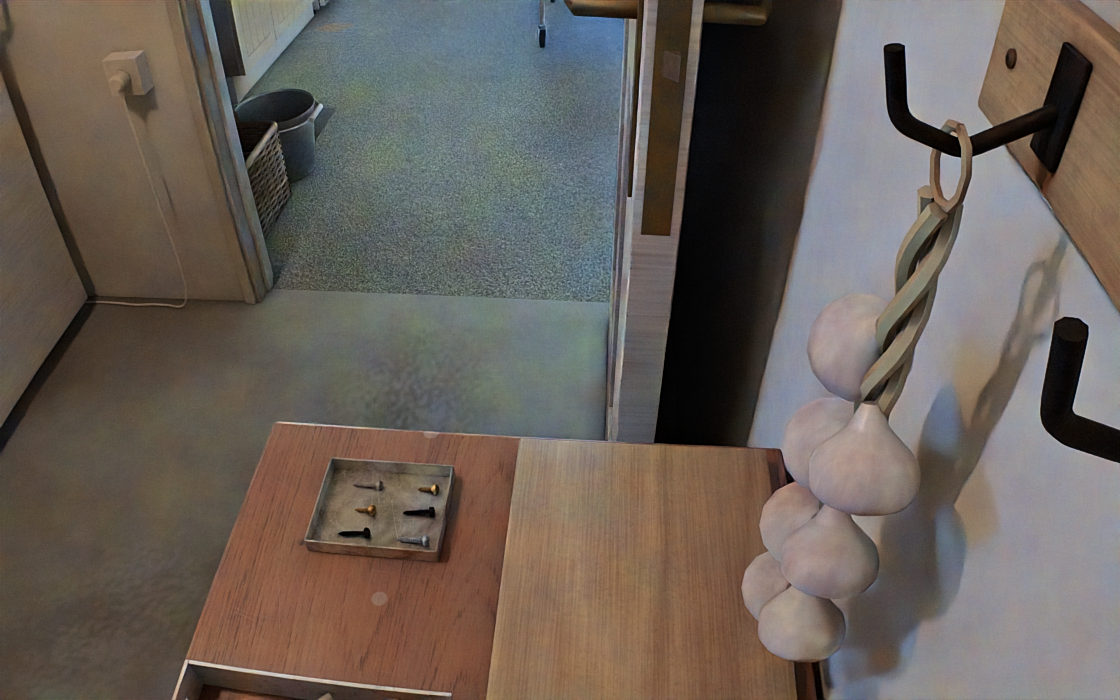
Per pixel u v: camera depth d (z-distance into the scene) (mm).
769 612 407
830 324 329
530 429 1646
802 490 416
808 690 511
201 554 1403
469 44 3138
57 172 1703
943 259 269
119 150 1661
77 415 1647
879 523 449
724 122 1140
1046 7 243
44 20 1448
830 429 360
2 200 1511
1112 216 210
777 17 779
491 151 2483
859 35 513
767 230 817
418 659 528
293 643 533
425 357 1799
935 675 350
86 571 1359
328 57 3065
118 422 1636
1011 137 242
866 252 499
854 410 341
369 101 2756
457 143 2522
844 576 346
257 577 571
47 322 1705
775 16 789
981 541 320
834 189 575
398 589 568
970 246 347
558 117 2657
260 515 612
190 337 1841
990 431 320
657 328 736
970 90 345
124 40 1483
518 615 536
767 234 816
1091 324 247
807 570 352
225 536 1435
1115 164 208
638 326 736
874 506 306
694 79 574
